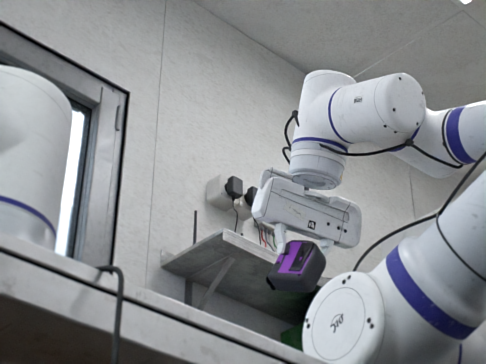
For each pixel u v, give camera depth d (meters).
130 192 2.613
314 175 1.698
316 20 3.335
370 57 3.487
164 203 2.689
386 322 1.350
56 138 1.079
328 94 1.730
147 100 2.841
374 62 3.514
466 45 3.454
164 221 2.655
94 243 2.428
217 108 3.066
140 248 2.543
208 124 2.995
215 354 0.925
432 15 3.333
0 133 1.017
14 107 1.053
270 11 3.295
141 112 2.797
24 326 0.917
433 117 1.712
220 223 2.818
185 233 2.693
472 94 3.662
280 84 3.392
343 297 1.412
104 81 2.767
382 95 1.613
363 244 3.297
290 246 1.678
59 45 2.683
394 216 3.526
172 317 0.912
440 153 1.697
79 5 2.822
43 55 2.609
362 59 3.494
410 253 1.375
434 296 1.334
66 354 0.964
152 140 2.775
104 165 2.581
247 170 3.028
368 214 3.407
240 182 2.825
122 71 2.822
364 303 1.376
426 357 1.367
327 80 1.758
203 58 3.138
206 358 0.915
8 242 0.817
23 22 2.624
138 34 2.955
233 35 3.325
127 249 2.508
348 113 1.667
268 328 2.755
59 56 2.682
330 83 1.755
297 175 1.715
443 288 1.341
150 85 2.883
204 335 0.927
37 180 1.024
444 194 3.876
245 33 3.379
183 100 2.962
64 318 0.825
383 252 3.348
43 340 0.940
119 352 0.877
